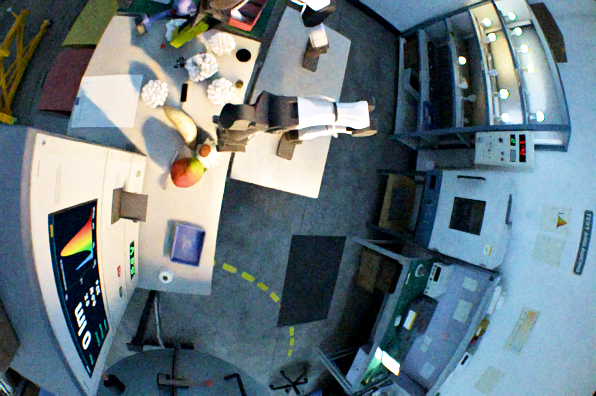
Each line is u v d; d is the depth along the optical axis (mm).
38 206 123
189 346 1435
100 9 484
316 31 601
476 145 1223
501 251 1028
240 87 717
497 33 1097
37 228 120
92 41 530
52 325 114
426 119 1789
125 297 466
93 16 477
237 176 786
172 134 659
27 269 94
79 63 527
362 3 1685
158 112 624
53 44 590
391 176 1961
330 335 2151
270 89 794
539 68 771
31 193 108
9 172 76
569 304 455
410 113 2100
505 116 1047
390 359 1340
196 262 745
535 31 649
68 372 105
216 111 717
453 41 1385
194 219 731
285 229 1735
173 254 703
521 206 1094
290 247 1771
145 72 571
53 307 129
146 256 658
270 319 1779
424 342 1582
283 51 791
